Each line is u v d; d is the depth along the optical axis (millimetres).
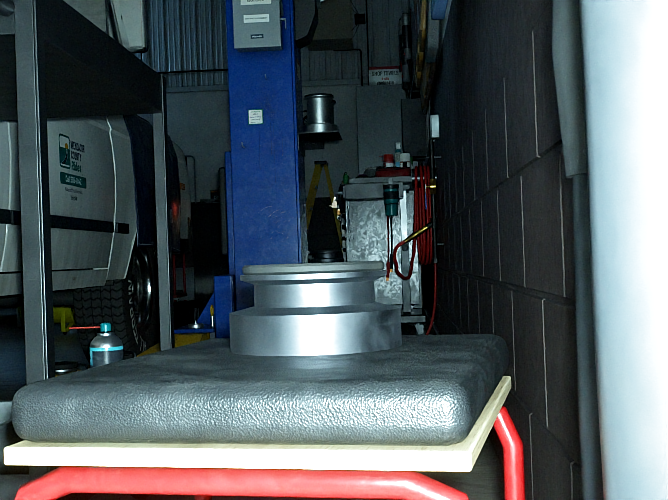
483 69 2379
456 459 583
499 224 2109
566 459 1351
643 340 363
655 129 357
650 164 359
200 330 3957
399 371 646
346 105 14315
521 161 1711
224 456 616
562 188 1305
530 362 1687
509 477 912
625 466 376
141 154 4295
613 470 382
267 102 4052
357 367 678
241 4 3963
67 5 1483
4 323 8952
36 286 1336
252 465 612
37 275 1336
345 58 14317
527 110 1613
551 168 1389
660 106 356
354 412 597
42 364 1334
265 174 4051
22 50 1339
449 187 3964
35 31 1338
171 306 2073
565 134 625
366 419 596
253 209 4053
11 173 2835
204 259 7807
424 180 5102
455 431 587
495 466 2246
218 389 622
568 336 1299
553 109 1355
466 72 2910
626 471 376
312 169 14339
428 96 4942
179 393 627
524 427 1803
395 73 8036
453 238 3811
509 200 1910
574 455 1287
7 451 651
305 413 604
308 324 770
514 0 1754
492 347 823
